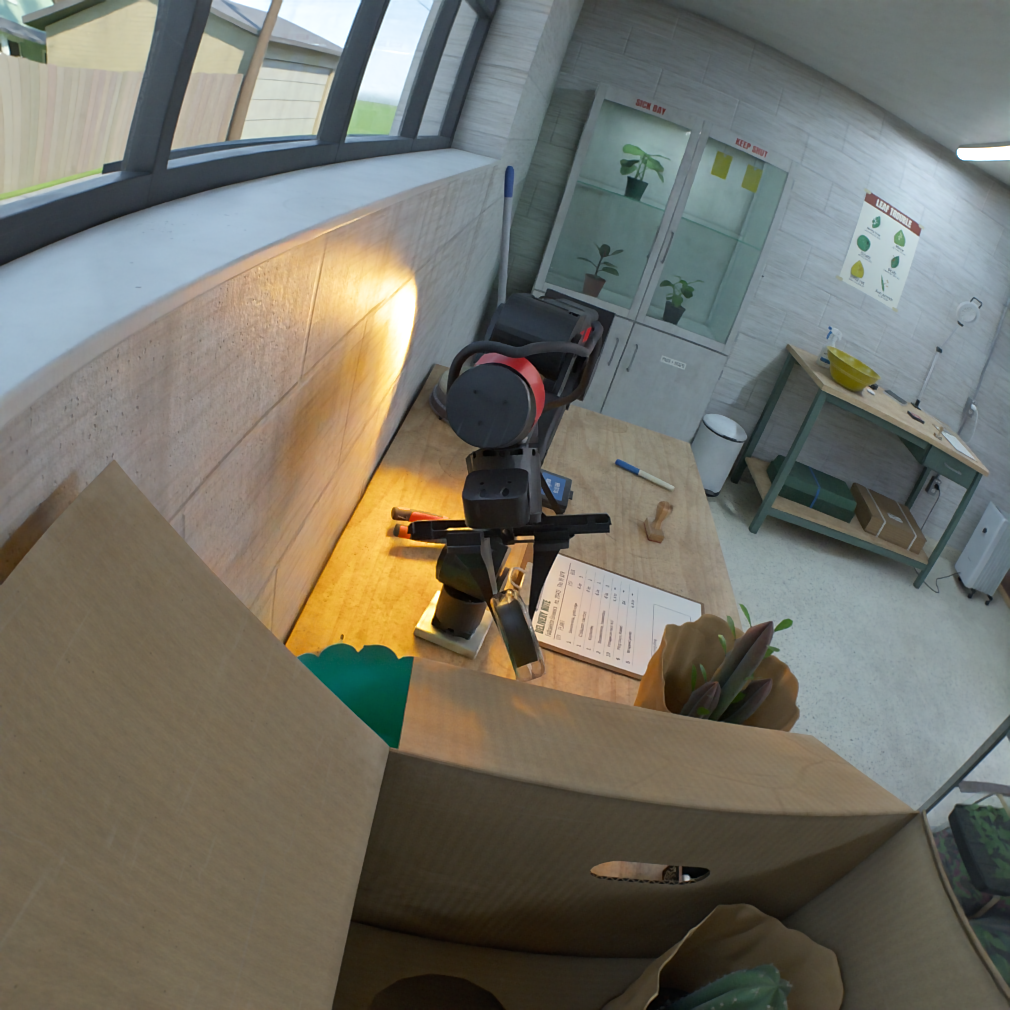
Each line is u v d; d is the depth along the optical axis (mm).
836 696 2281
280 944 187
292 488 629
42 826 137
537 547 548
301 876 217
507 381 484
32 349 200
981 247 2658
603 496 1272
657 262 2671
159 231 355
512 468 513
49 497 222
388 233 675
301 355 524
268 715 248
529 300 546
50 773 150
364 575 910
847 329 3129
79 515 208
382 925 450
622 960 459
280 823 224
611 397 3020
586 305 758
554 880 375
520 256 3202
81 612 192
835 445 3486
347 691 666
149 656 211
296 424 575
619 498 1283
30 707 156
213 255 331
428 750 319
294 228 417
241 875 193
